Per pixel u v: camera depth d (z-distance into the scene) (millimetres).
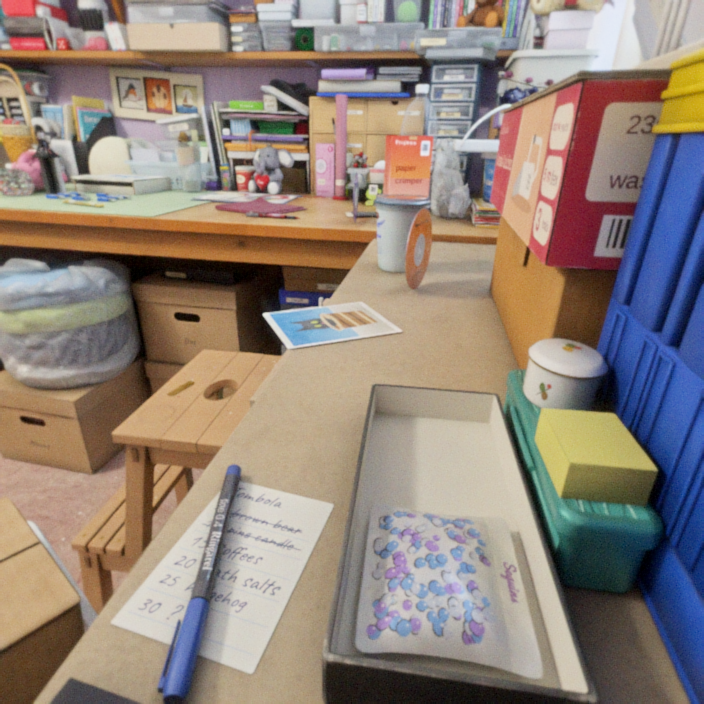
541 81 1178
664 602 215
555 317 358
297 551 256
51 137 1908
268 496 294
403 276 781
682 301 226
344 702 185
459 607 207
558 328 360
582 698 166
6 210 1231
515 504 279
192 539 262
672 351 230
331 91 1583
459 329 565
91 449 1376
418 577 219
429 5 1655
